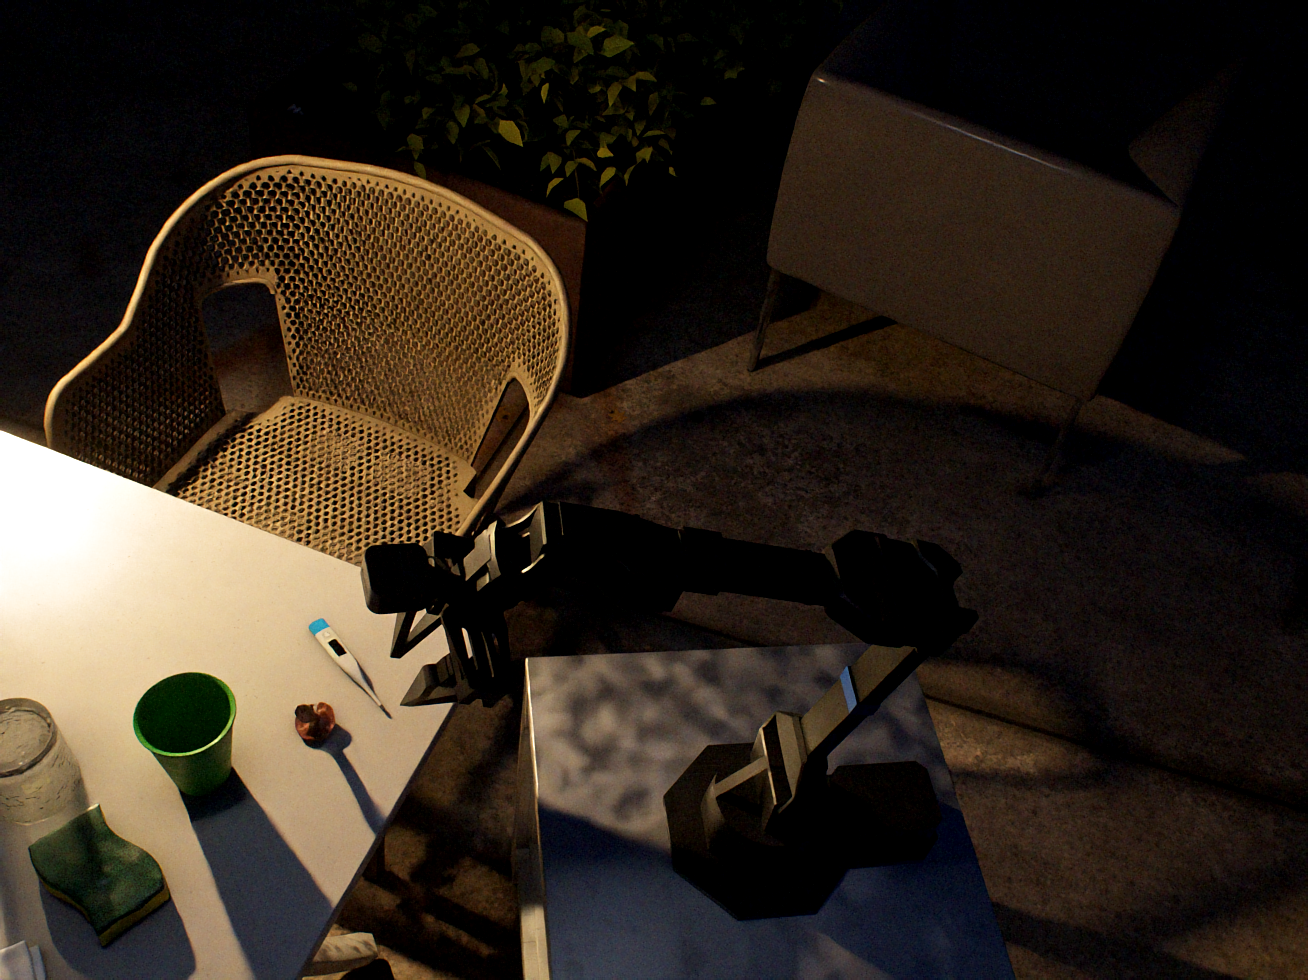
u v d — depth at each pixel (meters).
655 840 1.329
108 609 1.239
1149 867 2.000
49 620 1.223
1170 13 4.239
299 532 1.711
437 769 1.977
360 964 1.711
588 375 2.648
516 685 2.101
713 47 2.582
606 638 2.188
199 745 1.137
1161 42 4.075
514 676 2.112
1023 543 2.458
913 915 1.304
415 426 1.853
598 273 2.420
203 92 3.221
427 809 1.928
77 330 2.565
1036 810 2.049
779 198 2.376
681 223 2.854
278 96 2.451
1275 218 3.405
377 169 1.673
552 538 0.920
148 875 1.034
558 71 2.154
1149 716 2.205
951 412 2.700
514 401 2.568
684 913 1.277
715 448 2.542
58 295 2.631
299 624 1.253
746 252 3.013
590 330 2.516
